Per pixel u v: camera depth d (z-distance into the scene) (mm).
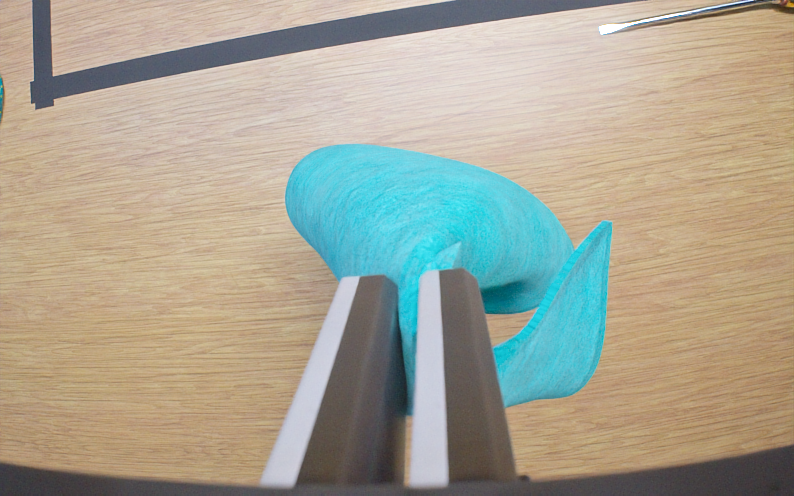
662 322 386
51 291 489
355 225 152
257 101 461
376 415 57
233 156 462
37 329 490
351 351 68
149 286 469
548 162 412
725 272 378
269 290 448
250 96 462
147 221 473
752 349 369
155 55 482
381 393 61
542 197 411
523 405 402
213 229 461
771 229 372
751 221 376
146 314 468
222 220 460
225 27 471
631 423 384
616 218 398
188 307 461
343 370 64
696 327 380
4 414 493
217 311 456
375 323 75
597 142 405
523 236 147
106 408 471
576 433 392
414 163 191
